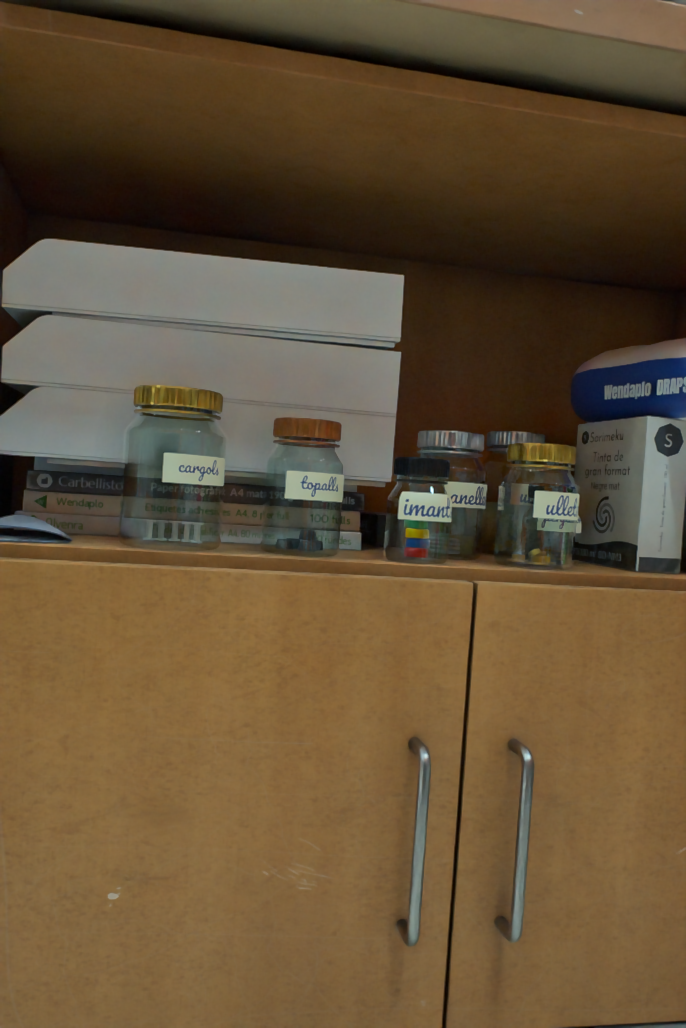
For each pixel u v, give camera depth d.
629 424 0.811
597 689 0.708
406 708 0.677
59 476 0.773
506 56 0.659
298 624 0.658
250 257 1.078
